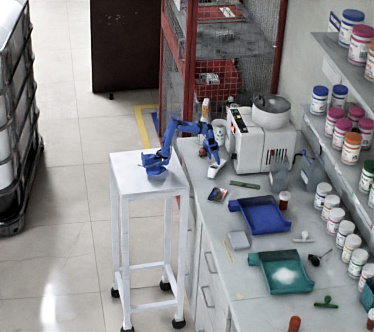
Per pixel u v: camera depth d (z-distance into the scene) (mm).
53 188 4435
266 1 3786
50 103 5307
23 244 3984
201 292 3128
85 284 3747
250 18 4058
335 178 3039
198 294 3206
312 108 2698
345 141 2399
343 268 2630
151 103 5361
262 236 2770
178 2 3634
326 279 2578
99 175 4572
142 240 4067
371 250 2708
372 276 2463
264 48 3727
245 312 2428
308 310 2444
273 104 3124
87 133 4980
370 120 2491
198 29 3892
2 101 3617
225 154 3234
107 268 3860
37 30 6409
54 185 4462
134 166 3082
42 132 4968
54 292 3683
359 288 2524
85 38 6284
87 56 5983
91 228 4135
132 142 4907
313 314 2428
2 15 3873
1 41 3656
